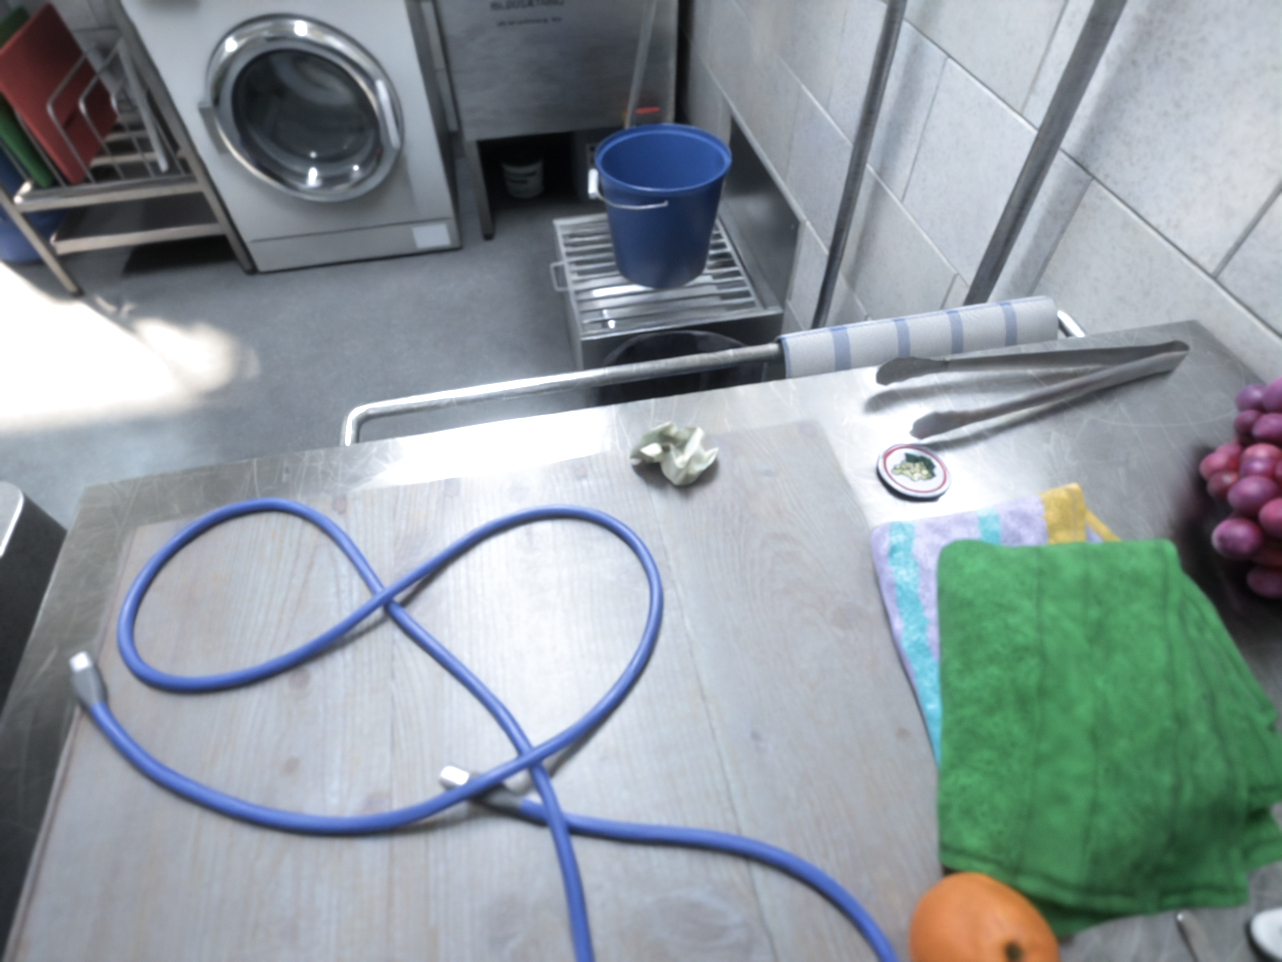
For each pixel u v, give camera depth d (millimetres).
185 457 1631
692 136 1531
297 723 362
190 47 1595
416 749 354
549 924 306
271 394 1760
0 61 1630
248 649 387
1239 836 312
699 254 1544
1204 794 305
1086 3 640
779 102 1379
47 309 1981
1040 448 481
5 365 1834
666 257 1507
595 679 376
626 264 1564
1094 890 292
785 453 476
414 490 457
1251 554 388
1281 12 482
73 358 1849
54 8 1871
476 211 2286
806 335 564
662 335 1399
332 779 344
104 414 1720
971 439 486
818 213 1287
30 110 1701
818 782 343
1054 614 326
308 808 336
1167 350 531
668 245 1481
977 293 793
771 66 1388
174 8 1532
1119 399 510
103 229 1999
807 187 1316
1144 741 303
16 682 378
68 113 1846
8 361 1844
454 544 421
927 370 514
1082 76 607
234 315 1958
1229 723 323
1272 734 331
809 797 339
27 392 1770
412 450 481
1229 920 307
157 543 431
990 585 332
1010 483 462
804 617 399
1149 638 323
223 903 311
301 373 1808
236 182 1848
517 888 315
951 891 281
